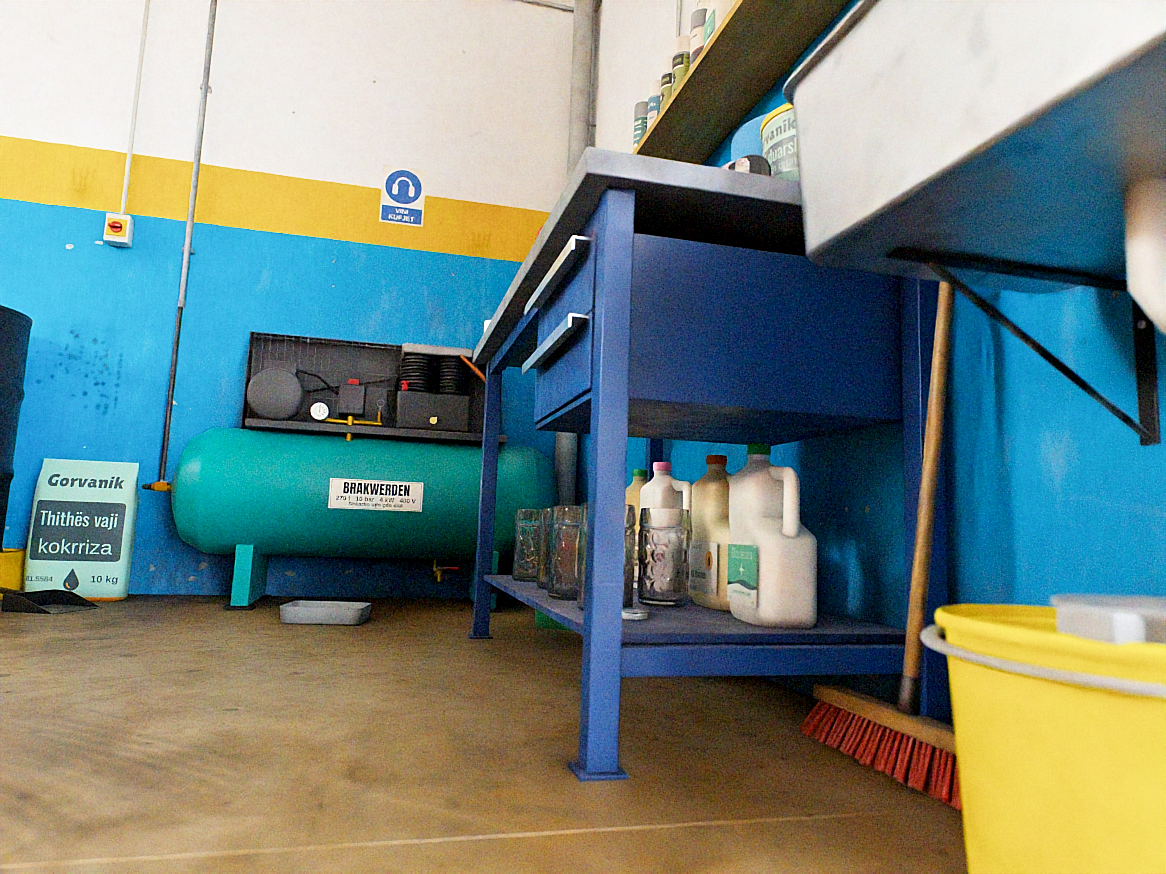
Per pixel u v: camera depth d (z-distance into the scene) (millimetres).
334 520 2888
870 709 1115
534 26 3892
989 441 1192
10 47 3271
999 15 627
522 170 3788
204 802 901
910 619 1099
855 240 853
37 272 3200
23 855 746
